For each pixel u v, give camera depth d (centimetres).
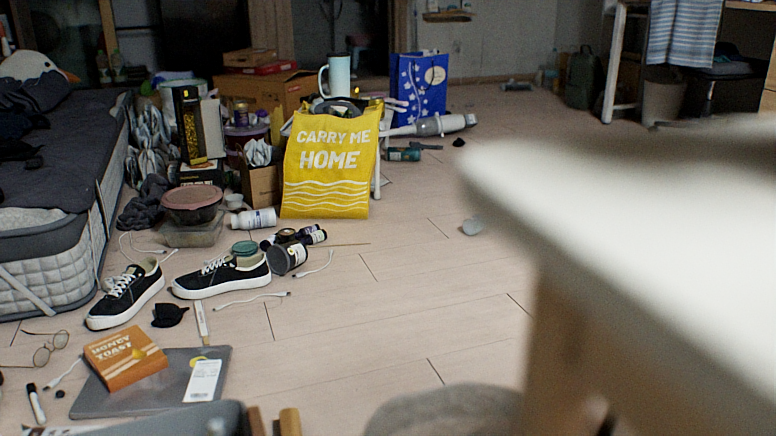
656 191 23.3
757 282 16.2
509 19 433.4
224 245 179.4
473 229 183.0
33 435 97.3
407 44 413.8
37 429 98.7
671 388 21.5
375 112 179.9
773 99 221.1
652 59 260.4
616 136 31.3
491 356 126.0
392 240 182.0
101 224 173.5
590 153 28.3
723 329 14.0
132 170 228.7
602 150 28.8
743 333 13.9
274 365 123.6
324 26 547.3
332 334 134.4
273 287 154.9
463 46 429.3
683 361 14.9
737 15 286.3
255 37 375.0
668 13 250.3
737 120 35.1
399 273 161.8
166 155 243.6
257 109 307.2
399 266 165.7
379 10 518.5
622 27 299.9
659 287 16.0
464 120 295.5
